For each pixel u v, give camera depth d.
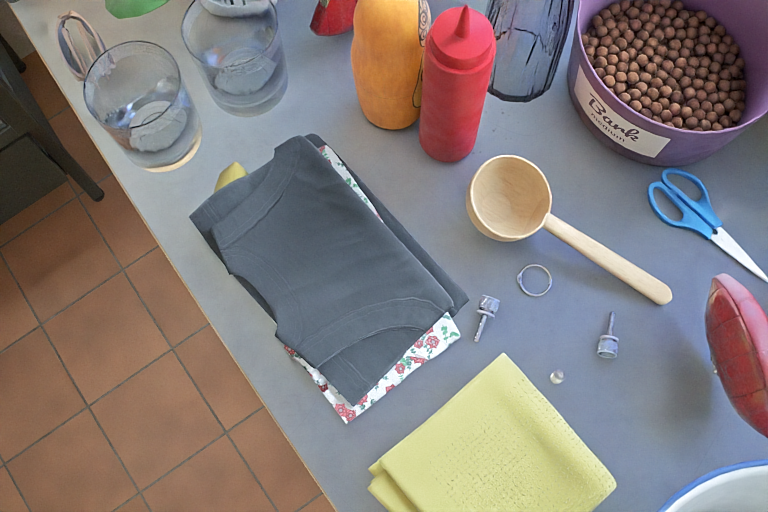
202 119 0.769
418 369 0.699
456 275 0.724
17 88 1.387
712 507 0.642
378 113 0.729
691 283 0.722
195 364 1.564
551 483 0.650
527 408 0.667
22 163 1.363
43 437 1.520
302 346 0.688
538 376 0.697
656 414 0.688
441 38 0.593
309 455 0.677
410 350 0.697
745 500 0.629
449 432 0.661
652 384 0.695
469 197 0.693
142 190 0.747
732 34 0.774
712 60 0.770
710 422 0.686
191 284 0.721
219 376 1.558
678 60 0.764
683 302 0.717
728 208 0.744
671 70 0.765
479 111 0.680
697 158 0.737
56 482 1.495
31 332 1.581
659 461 0.676
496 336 0.708
